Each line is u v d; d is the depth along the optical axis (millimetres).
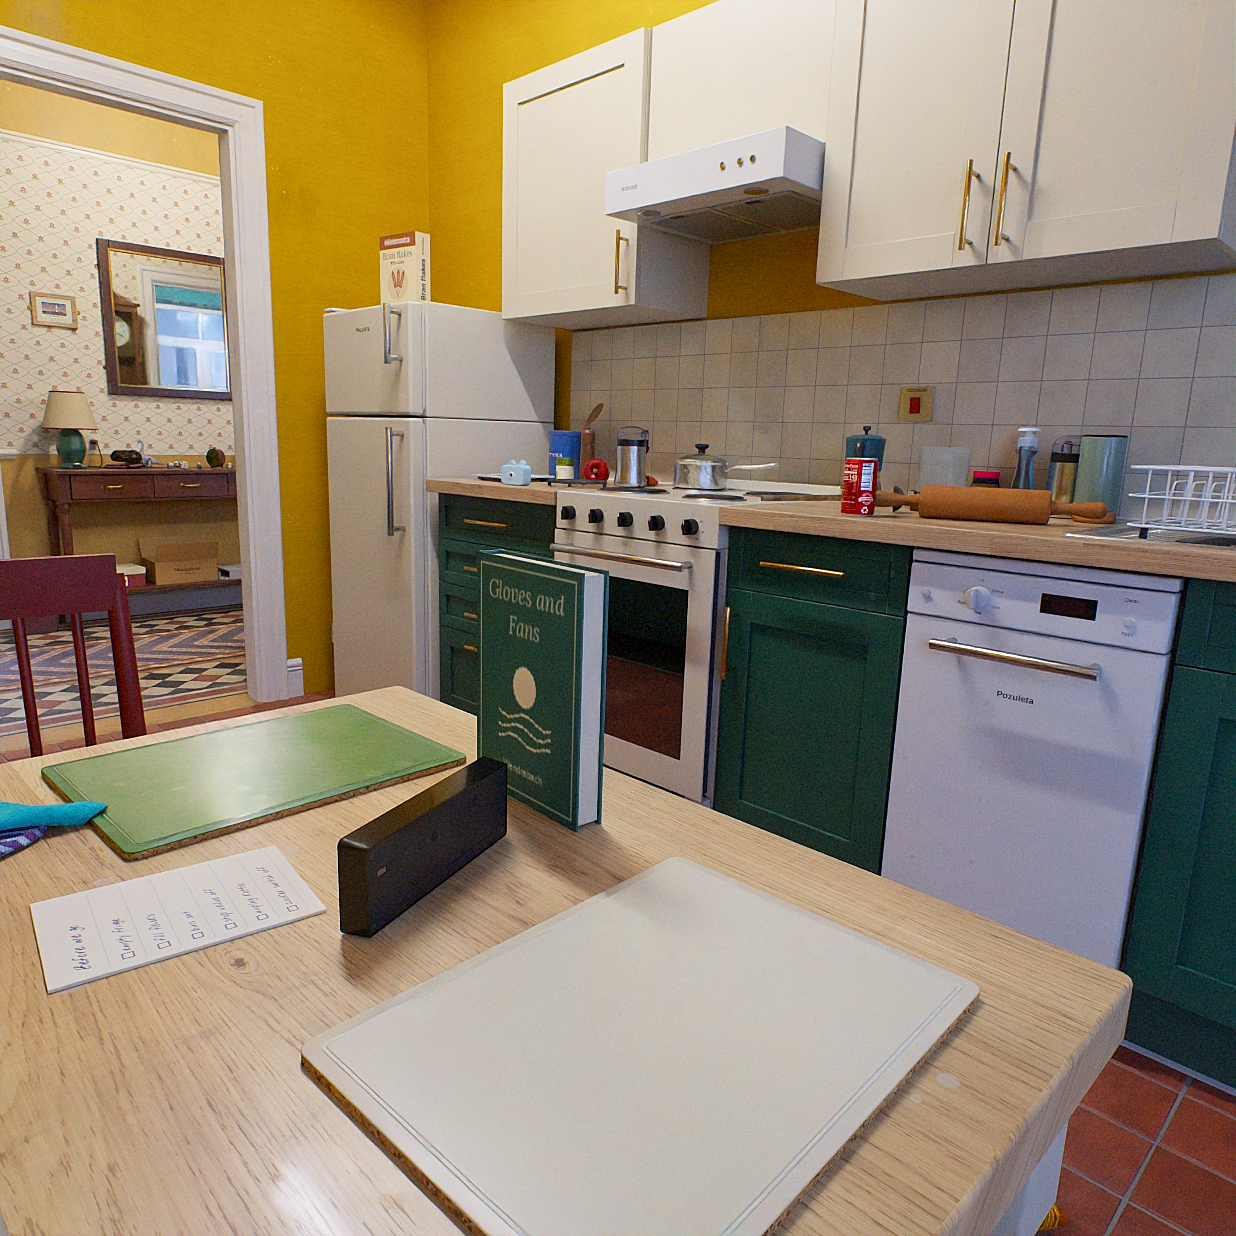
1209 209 1530
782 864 631
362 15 3308
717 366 2688
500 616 717
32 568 1145
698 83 2266
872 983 484
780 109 2110
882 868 1836
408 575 2887
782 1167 359
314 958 502
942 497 1788
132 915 536
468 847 612
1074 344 1986
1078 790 1541
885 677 1790
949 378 2194
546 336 3092
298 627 3534
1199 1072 1530
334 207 3354
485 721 753
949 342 2183
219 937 516
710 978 484
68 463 4462
